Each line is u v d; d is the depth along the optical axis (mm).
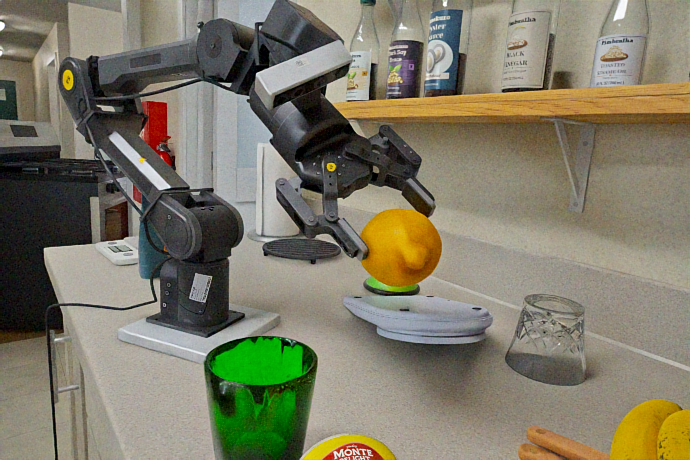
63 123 5888
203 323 565
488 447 399
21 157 2654
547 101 571
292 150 431
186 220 528
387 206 1028
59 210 2464
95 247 992
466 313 537
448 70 738
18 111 9544
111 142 613
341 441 281
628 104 499
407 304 620
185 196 601
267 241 1126
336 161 434
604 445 411
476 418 441
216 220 557
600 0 644
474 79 820
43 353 2357
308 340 592
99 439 655
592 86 578
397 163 463
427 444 398
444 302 653
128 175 603
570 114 550
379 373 517
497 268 785
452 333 527
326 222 402
